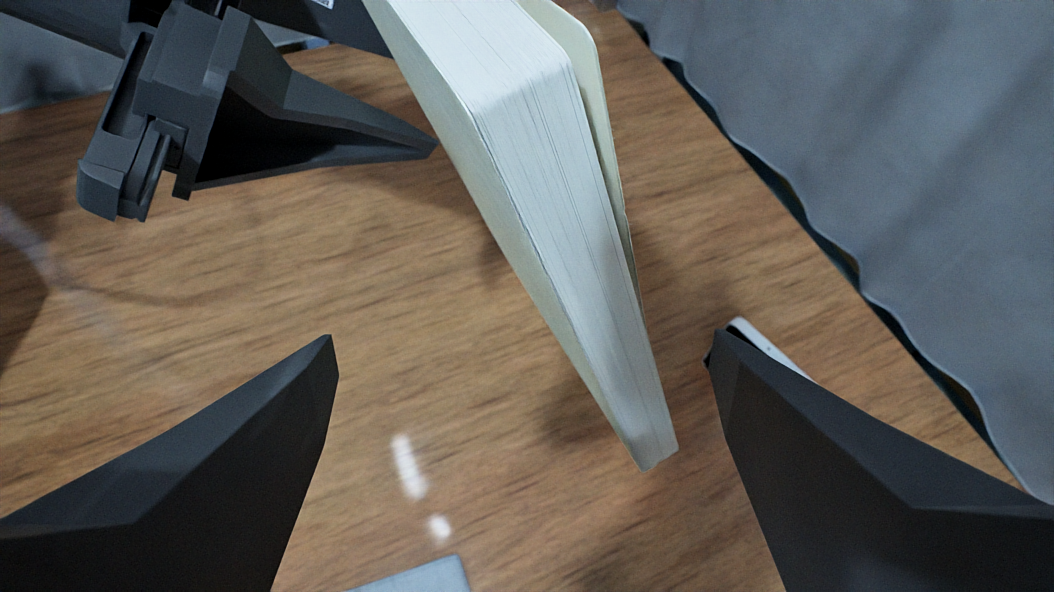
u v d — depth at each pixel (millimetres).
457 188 739
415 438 571
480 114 99
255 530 96
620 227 143
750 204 756
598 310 158
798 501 96
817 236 903
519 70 99
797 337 658
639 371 194
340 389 592
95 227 674
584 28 100
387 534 525
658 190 759
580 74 112
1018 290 541
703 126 826
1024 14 478
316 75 830
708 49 815
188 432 89
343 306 641
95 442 550
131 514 72
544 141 110
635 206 742
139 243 666
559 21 106
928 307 635
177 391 580
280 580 501
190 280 646
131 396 575
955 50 527
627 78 870
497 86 99
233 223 689
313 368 113
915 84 566
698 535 541
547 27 113
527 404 597
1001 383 601
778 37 689
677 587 518
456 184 742
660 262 699
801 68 689
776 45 696
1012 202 527
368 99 811
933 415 619
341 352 613
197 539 82
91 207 161
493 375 611
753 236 729
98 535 65
